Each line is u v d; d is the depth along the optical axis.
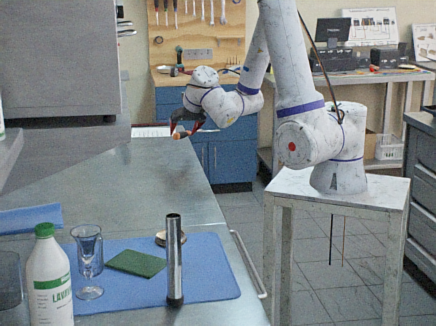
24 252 1.678
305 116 1.848
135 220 1.872
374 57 4.577
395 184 2.118
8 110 1.118
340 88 4.927
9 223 1.847
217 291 1.460
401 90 5.023
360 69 4.513
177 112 2.341
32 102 1.120
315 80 4.133
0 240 1.752
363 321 2.949
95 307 1.401
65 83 1.120
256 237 3.824
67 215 1.916
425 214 3.104
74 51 1.105
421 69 4.462
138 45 4.547
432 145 2.999
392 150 4.799
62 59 1.106
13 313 1.393
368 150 4.589
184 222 1.854
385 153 4.563
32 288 1.218
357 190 2.035
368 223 4.030
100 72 1.124
